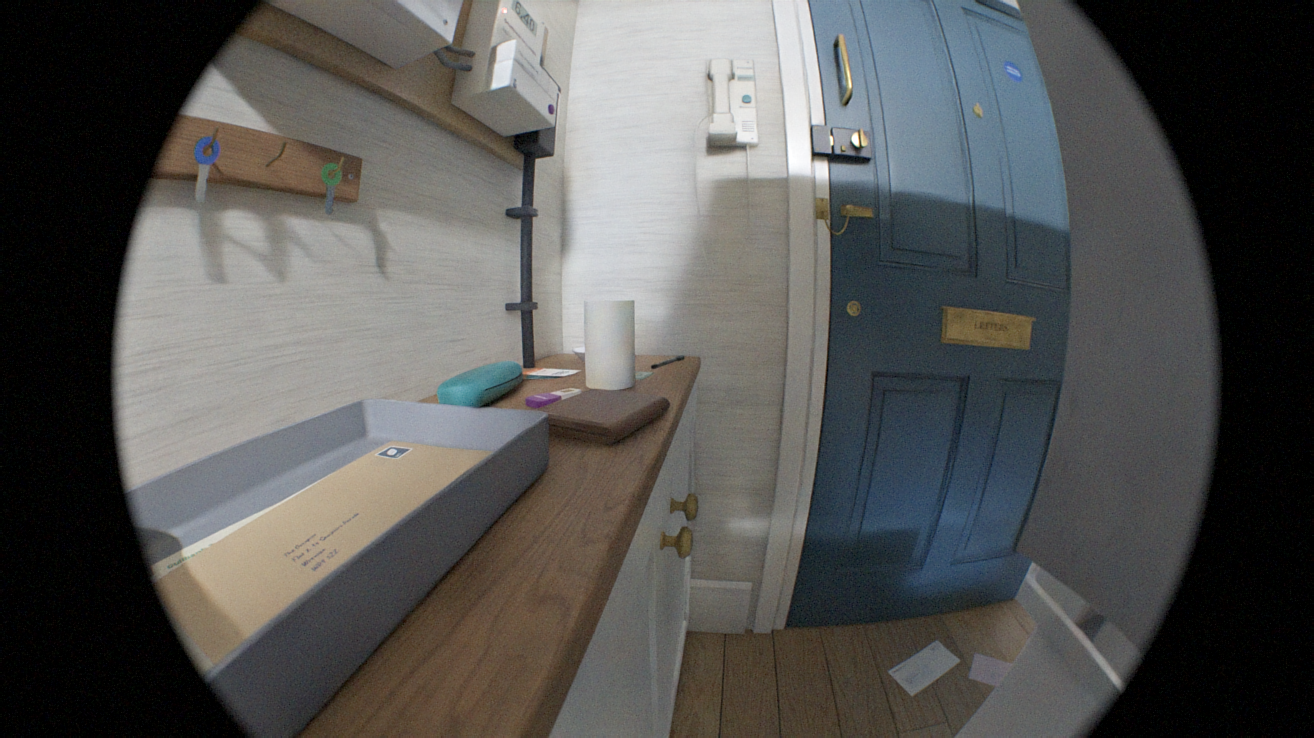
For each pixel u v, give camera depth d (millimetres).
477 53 362
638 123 768
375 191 318
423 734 62
